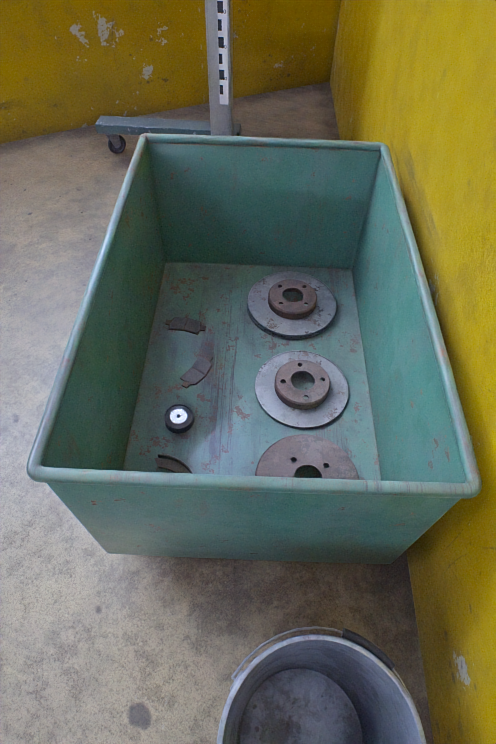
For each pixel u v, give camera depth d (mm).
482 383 729
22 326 1415
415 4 1095
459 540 784
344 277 1435
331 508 682
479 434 732
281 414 1131
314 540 815
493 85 714
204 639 933
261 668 743
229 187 1240
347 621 958
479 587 707
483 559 700
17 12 1726
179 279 1414
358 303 1349
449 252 872
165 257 1439
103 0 1814
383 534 776
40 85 1948
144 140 1116
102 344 879
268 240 1378
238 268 1448
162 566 1015
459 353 815
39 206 1777
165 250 1419
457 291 832
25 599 968
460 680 750
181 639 932
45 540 1041
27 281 1531
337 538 801
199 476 610
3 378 1300
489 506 690
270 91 2406
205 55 2138
